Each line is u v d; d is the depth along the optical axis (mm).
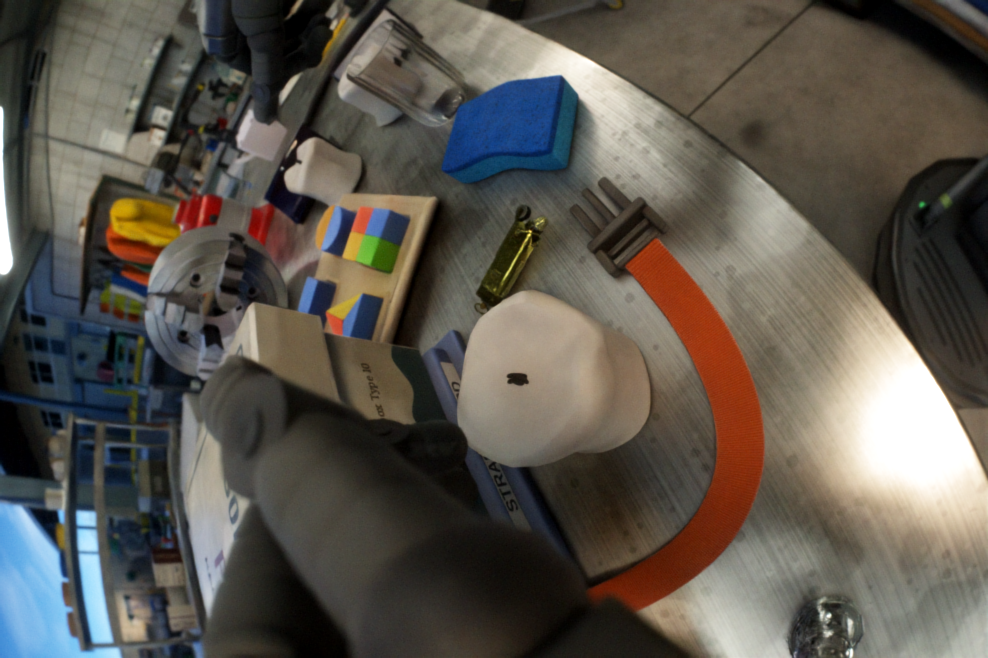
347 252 334
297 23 193
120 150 1989
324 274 399
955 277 393
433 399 240
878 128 653
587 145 236
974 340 356
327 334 209
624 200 204
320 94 610
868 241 685
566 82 230
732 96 952
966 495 77
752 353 159
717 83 985
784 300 152
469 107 277
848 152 719
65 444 956
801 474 135
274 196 499
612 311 210
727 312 170
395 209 343
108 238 2143
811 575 119
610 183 211
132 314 2792
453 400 239
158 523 7231
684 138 194
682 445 174
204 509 212
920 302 445
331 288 374
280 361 166
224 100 2248
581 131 240
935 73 491
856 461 119
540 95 232
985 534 63
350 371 204
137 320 2793
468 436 162
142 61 1555
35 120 1286
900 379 111
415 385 236
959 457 84
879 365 119
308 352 183
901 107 594
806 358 142
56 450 950
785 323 151
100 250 2226
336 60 601
